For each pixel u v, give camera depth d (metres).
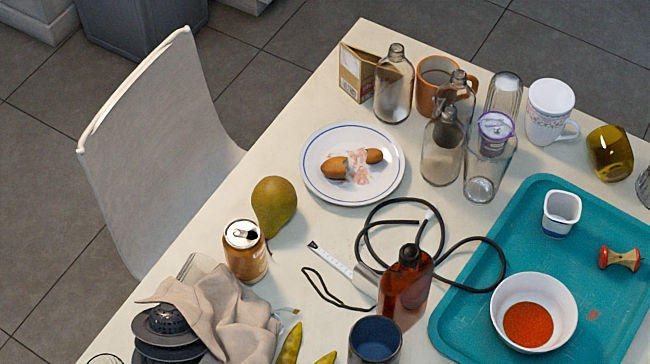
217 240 1.455
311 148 1.551
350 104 1.630
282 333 1.350
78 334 2.161
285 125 1.602
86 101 2.637
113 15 2.577
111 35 2.678
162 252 1.819
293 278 1.409
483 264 1.407
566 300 1.313
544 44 2.757
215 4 2.888
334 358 1.312
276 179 1.439
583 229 1.450
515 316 1.339
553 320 1.332
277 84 2.662
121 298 2.224
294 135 1.588
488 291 1.374
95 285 2.248
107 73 2.706
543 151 1.558
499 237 1.434
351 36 1.739
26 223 2.368
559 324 1.321
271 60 2.724
